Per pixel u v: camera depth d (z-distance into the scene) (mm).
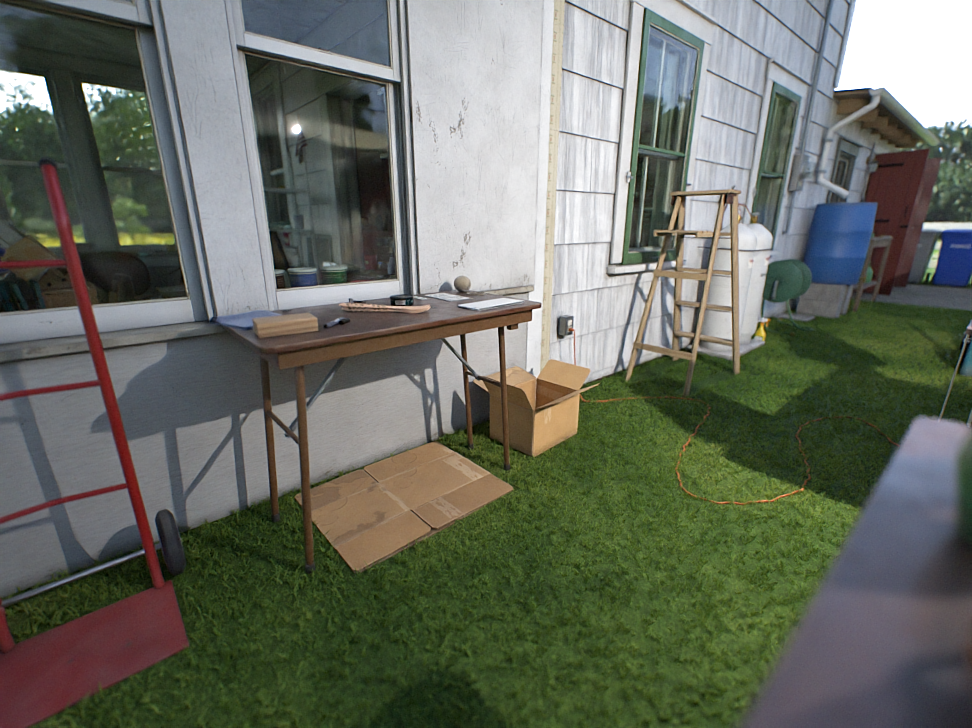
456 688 1024
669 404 2662
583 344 2922
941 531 439
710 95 3257
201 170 1354
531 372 2594
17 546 1284
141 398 1398
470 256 2096
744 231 3398
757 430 2321
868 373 3209
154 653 1115
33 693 1019
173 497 1520
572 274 2682
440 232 1959
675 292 3256
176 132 1310
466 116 1914
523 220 2266
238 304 1502
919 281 8108
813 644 320
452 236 2005
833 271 5018
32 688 1030
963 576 383
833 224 4925
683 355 2784
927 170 7079
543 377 2397
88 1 1151
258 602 1265
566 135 2397
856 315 5260
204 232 1394
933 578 380
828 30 4449
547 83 2186
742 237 3381
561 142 2382
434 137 1838
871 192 6691
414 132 1775
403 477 1870
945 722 270
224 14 1307
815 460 2042
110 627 1185
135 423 1403
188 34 1265
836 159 5487
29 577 1317
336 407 1840
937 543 422
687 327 3861
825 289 5106
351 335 1212
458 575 1349
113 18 1200
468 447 2137
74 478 1334
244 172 1428
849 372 3255
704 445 2182
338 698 1005
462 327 1493
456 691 1025
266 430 1525
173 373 1439
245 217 1458
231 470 1624
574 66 2311
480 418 2408
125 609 1240
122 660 1097
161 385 1425
